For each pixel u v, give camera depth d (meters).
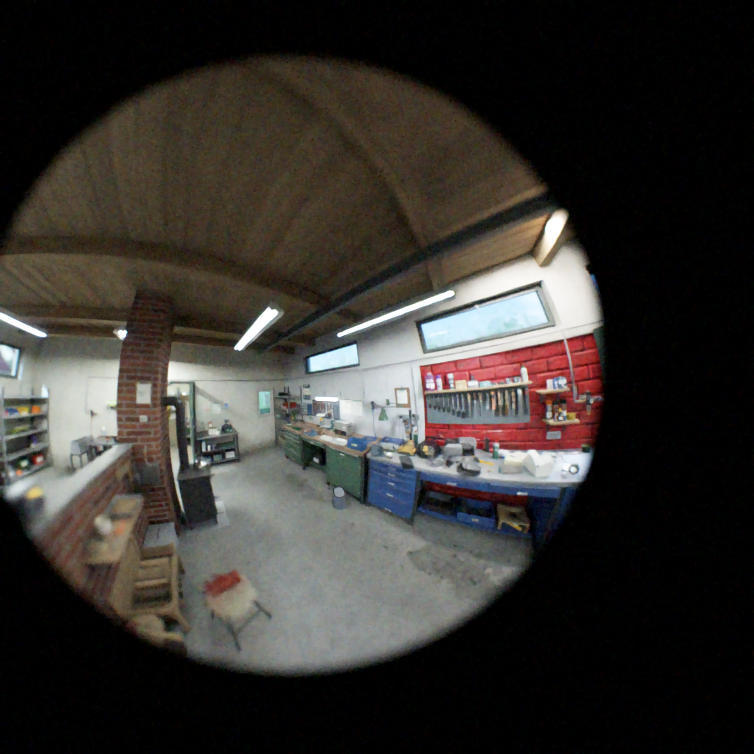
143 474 0.906
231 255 1.064
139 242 0.683
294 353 4.234
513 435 0.601
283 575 0.651
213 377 3.494
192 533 0.996
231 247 0.982
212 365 3.529
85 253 0.430
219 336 2.983
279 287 1.413
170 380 2.887
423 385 1.586
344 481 1.775
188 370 3.168
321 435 2.439
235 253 1.050
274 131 0.265
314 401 3.414
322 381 3.259
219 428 3.331
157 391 1.222
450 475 0.774
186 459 1.375
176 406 1.447
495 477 0.462
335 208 0.697
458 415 1.153
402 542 0.760
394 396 1.914
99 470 0.461
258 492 1.958
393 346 1.970
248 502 1.703
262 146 0.333
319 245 1.023
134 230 0.580
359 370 2.477
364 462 1.606
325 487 2.015
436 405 1.394
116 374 2.178
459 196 0.361
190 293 1.476
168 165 0.306
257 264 1.208
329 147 0.336
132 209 0.441
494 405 0.826
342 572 0.628
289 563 0.778
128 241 0.629
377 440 1.916
